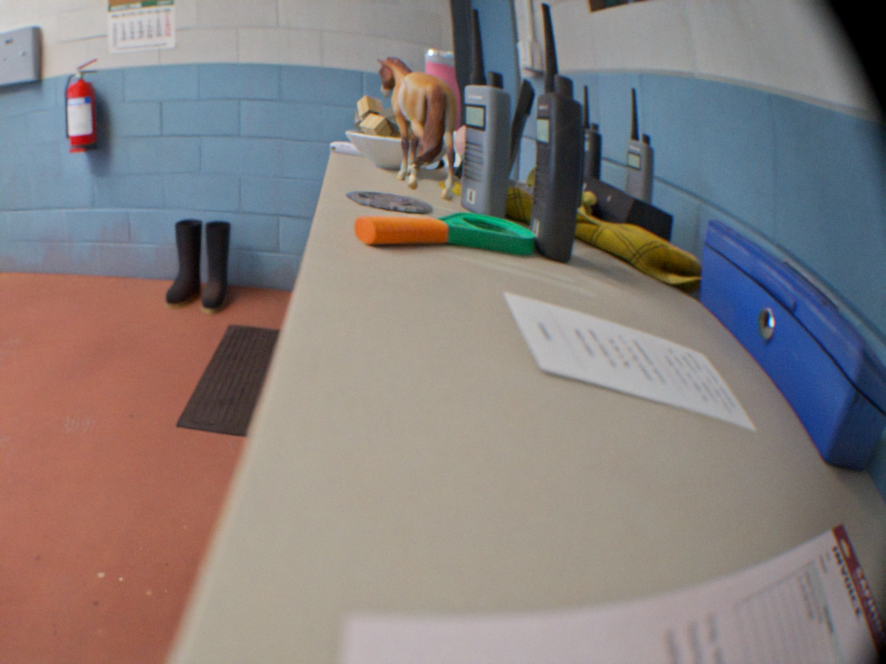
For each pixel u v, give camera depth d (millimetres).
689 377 133
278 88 2169
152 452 1565
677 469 90
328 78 2071
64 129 2565
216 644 73
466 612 72
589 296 212
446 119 384
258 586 83
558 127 221
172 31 2138
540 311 185
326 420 124
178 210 2646
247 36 2065
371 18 1831
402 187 463
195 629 76
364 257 241
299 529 94
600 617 61
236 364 2002
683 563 63
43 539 1256
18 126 2618
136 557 1209
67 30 2249
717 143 246
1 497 1389
